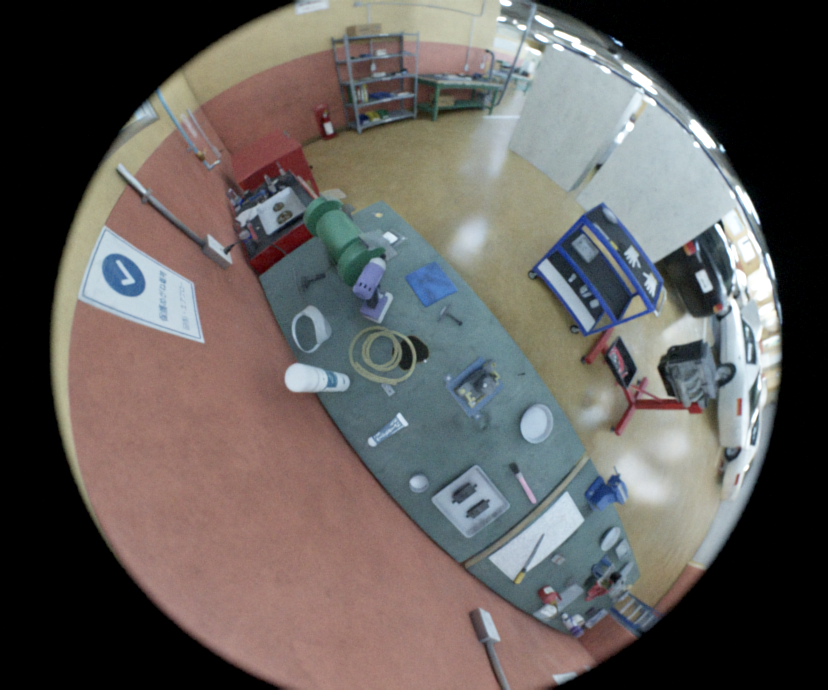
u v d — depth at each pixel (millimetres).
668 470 1307
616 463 1371
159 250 222
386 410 692
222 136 1195
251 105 1089
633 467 1352
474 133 2369
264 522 195
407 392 707
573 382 1538
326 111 1787
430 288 785
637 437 1426
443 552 579
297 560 185
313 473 394
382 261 555
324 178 1974
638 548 1056
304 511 283
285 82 1061
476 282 1694
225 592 67
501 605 447
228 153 1426
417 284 784
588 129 1185
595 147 1304
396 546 415
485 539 589
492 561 559
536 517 608
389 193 1907
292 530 226
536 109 1457
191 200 399
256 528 176
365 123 2175
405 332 751
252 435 303
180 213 322
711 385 522
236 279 579
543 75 937
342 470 514
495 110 2816
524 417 685
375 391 704
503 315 1639
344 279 608
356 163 2047
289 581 144
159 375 165
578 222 959
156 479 92
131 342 127
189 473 141
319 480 393
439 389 712
